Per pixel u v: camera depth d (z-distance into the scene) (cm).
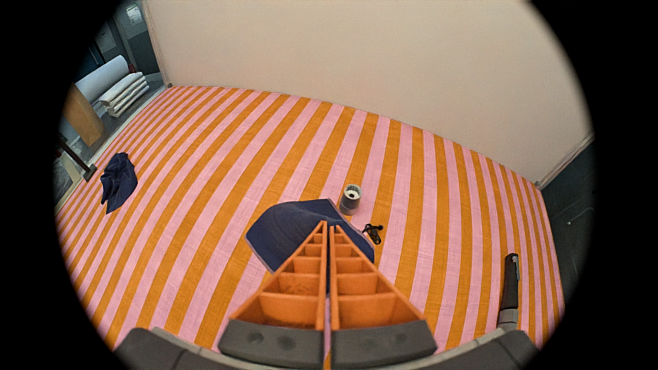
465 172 38.5
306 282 7.5
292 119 44.3
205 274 23.8
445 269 26.2
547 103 22.5
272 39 38.5
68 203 24.1
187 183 32.7
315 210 30.7
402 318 5.6
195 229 27.8
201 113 45.8
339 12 30.0
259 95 50.4
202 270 24.1
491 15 17.8
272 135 40.9
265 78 48.4
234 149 38.2
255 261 26.1
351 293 7.7
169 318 18.2
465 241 28.9
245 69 47.2
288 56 41.6
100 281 17.2
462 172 38.5
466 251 27.8
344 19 31.0
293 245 21.4
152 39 38.4
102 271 18.4
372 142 41.3
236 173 34.8
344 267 8.9
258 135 40.8
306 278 7.5
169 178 33.1
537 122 27.2
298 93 49.7
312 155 38.2
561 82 17.3
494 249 27.6
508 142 36.1
